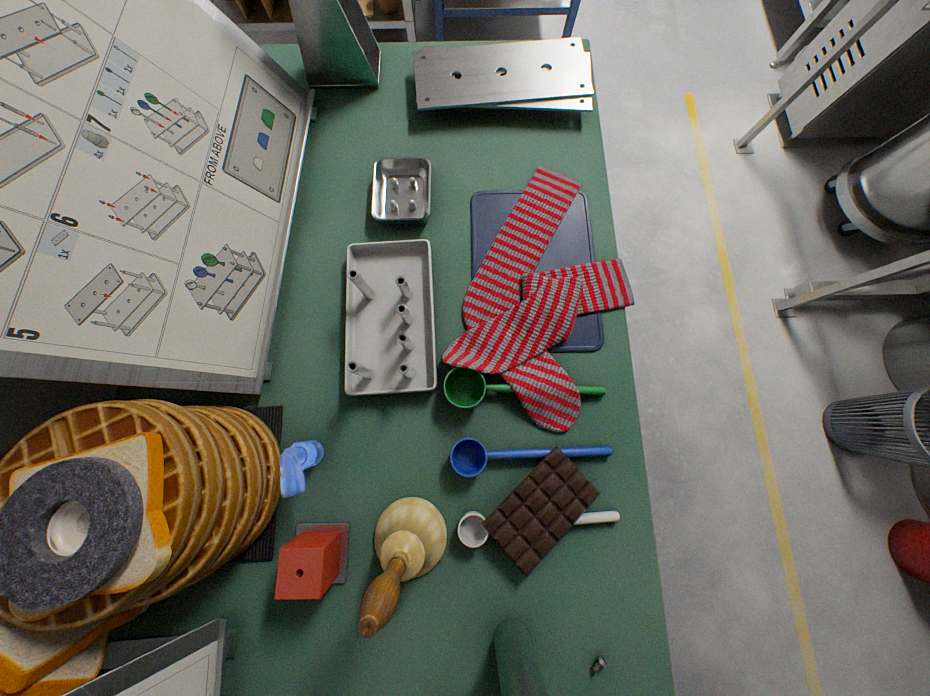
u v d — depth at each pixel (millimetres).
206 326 348
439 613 340
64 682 254
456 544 355
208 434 300
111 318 287
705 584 1075
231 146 384
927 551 1001
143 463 256
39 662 246
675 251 1349
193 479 271
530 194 446
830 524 1113
